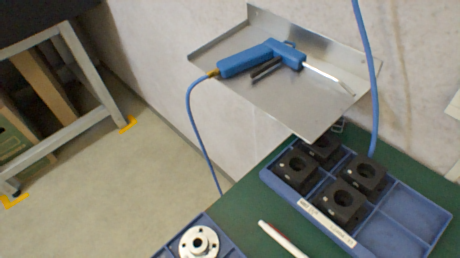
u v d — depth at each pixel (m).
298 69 0.532
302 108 0.472
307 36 0.538
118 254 1.298
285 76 0.524
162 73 1.287
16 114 1.427
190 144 1.641
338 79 0.484
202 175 1.514
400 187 0.475
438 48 0.384
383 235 0.433
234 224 0.467
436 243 0.421
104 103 1.595
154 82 1.461
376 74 0.476
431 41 0.385
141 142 1.691
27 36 1.121
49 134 1.797
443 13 0.356
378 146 0.534
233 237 0.454
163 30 1.009
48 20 1.141
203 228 0.456
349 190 0.444
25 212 1.470
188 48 0.946
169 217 1.387
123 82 2.004
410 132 0.496
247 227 0.462
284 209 0.475
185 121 1.461
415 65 0.421
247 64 0.534
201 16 0.775
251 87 0.514
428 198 0.464
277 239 0.438
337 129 0.567
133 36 1.284
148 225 1.371
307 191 0.480
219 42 0.608
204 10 0.747
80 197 1.498
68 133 1.539
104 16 1.435
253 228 0.460
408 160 0.511
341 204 0.467
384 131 0.538
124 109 1.876
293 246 0.429
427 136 0.475
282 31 0.579
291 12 0.538
